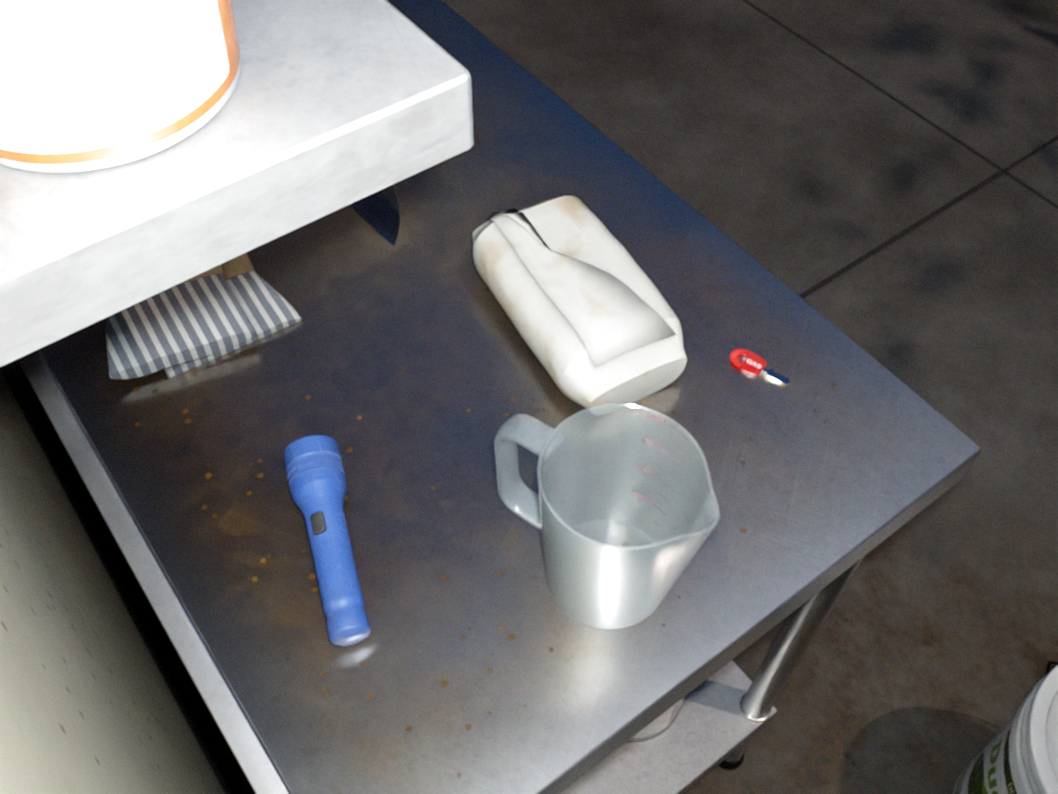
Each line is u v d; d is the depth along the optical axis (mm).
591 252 871
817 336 902
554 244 878
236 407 846
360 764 668
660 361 832
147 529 775
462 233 976
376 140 335
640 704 696
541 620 733
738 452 824
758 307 922
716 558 765
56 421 763
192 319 872
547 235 884
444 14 1205
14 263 286
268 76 341
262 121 326
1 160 308
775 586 751
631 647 721
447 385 863
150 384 860
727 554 767
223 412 843
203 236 317
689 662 715
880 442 832
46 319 301
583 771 700
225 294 896
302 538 771
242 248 331
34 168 307
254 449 820
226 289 900
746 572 758
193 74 307
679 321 848
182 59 300
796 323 911
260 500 791
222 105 328
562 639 724
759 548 771
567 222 895
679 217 994
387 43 353
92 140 300
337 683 702
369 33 357
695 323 909
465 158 1044
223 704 632
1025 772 1224
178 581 748
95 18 270
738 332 903
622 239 974
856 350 893
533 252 869
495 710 692
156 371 868
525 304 855
